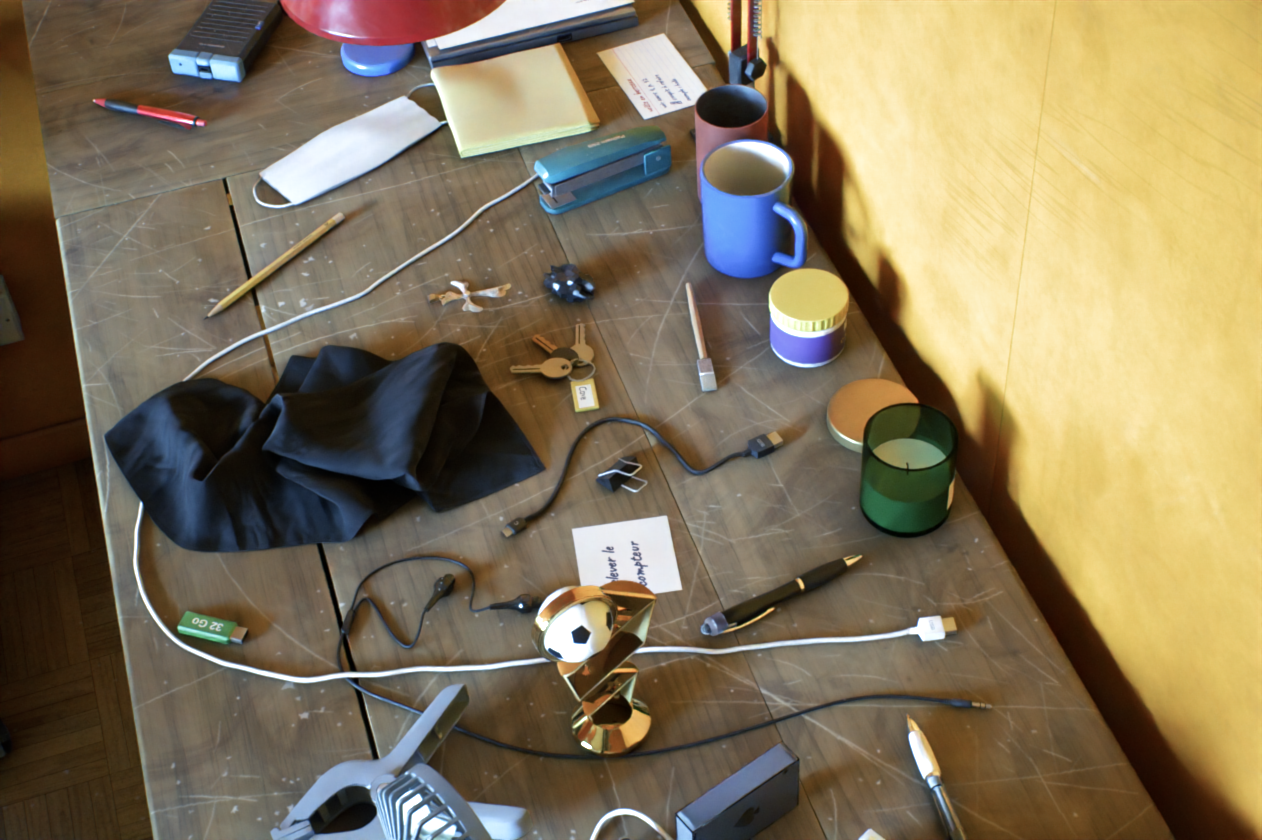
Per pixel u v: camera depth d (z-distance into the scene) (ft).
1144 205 3.769
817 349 5.159
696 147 5.599
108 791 7.253
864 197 5.343
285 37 6.458
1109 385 4.149
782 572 4.728
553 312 5.430
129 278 5.644
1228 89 3.350
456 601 4.723
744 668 4.532
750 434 5.057
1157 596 4.207
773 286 5.179
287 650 4.650
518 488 4.972
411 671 4.571
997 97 4.299
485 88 6.088
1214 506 3.832
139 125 6.163
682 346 5.304
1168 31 3.493
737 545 4.796
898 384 5.101
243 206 5.843
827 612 4.633
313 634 4.680
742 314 5.379
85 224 5.831
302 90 6.241
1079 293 4.168
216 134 6.104
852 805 4.255
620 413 5.138
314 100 6.199
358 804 4.333
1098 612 4.550
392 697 4.533
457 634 4.652
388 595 4.749
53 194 5.941
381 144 5.964
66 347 8.039
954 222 4.752
